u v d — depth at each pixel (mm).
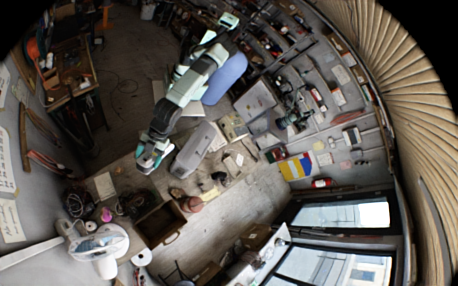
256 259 1567
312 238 1626
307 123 1989
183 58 536
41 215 304
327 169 2131
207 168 1009
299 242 1824
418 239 362
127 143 1566
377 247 835
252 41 1632
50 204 401
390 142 893
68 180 718
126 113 1562
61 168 573
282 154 2514
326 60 1094
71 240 416
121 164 737
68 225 426
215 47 299
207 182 998
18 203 181
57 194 501
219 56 321
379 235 844
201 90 798
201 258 1890
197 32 1558
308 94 1676
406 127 416
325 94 1466
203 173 991
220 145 1058
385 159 1156
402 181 892
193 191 943
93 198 639
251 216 2383
